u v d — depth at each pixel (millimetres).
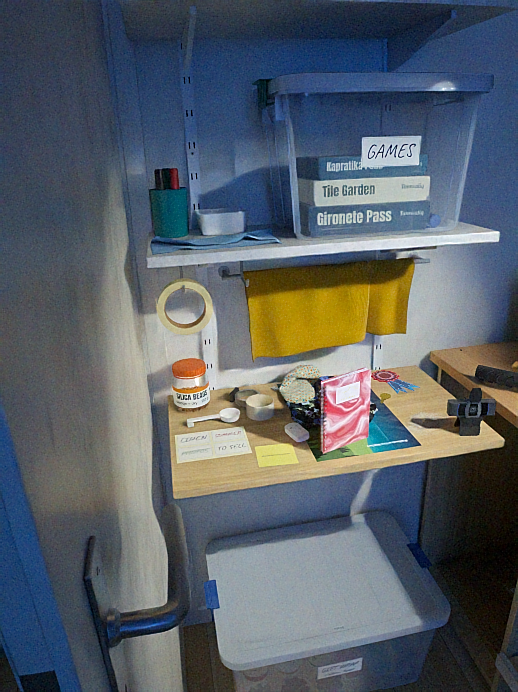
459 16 877
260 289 1147
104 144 751
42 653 279
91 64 670
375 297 1204
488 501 1543
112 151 882
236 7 782
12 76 271
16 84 278
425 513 1514
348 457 975
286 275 1140
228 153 1099
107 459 472
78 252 435
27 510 229
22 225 267
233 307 1223
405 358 1364
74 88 497
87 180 533
